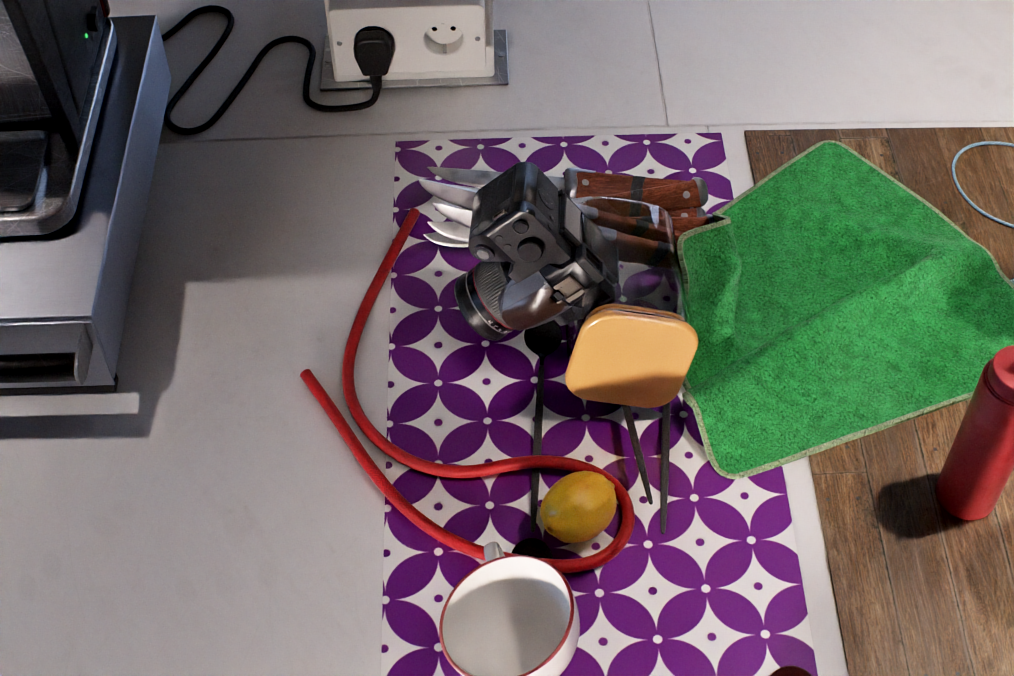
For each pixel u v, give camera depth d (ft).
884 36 5.041
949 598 3.585
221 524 3.757
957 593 3.594
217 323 4.200
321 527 3.751
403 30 4.534
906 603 3.579
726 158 4.634
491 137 4.703
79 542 3.719
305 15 5.129
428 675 3.475
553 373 4.071
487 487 3.826
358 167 4.617
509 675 3.423
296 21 5.107
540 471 3.858
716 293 4.064
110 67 4.373
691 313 4.046
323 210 4.494
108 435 3.942
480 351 4.124
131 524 3.756
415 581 3.644
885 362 4.061
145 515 3.774
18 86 3.950
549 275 3.820
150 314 4.225
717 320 4.073
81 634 3.545
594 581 3.641
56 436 3.940
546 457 3.824
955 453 3.612
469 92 4.847
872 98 4.825
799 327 4.074
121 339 4.082
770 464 3.849
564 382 4.051
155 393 4.036
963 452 3.566
